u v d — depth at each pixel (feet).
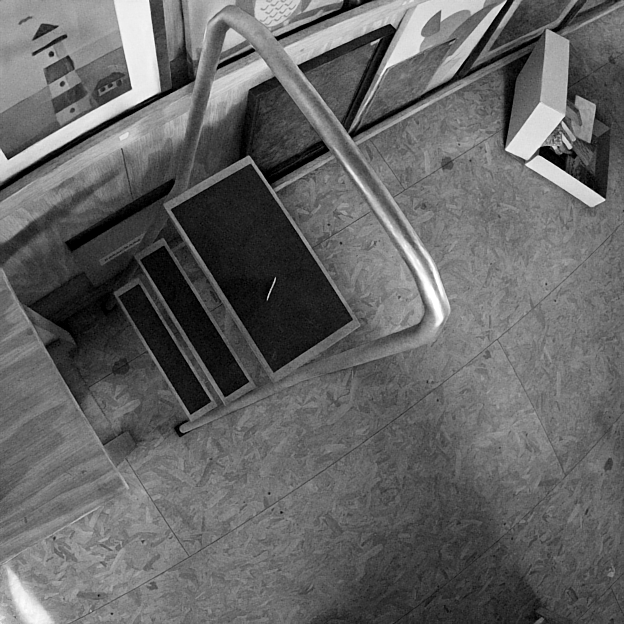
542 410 5.882
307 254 3.642
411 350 5.900
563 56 5.221
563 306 6.093
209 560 5.460
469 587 5.526
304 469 5.653
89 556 5.398
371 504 5.630
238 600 5.407
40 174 2.700
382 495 5.649
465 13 4.415
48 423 3.047
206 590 5.408
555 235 6.228
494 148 6.350
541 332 6.023
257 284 3.594
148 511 5.505
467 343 5.948
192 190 3.669
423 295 1.797
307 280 3.616
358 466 5.684
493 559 5.587
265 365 3.524
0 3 1.746
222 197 3.669
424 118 6.342
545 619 5.228
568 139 6.019
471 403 5.849
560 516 5.697
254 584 5.442
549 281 6.128
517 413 5.860
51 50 2.127
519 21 5.506
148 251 4.363
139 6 2.173
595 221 6.310
